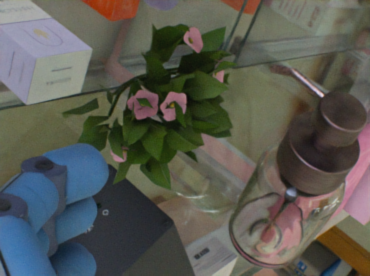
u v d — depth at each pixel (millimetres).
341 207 729
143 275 317
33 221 137
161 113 281
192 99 280
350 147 406
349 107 380
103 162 163
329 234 3583
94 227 310
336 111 376
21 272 112
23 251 118
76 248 175
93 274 177
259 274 2315
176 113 263
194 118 288
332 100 381
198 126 279
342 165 396
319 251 4777
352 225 3713
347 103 382
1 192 138
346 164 397
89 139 284
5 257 116
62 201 154
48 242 160
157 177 290
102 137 286
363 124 374
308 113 416
